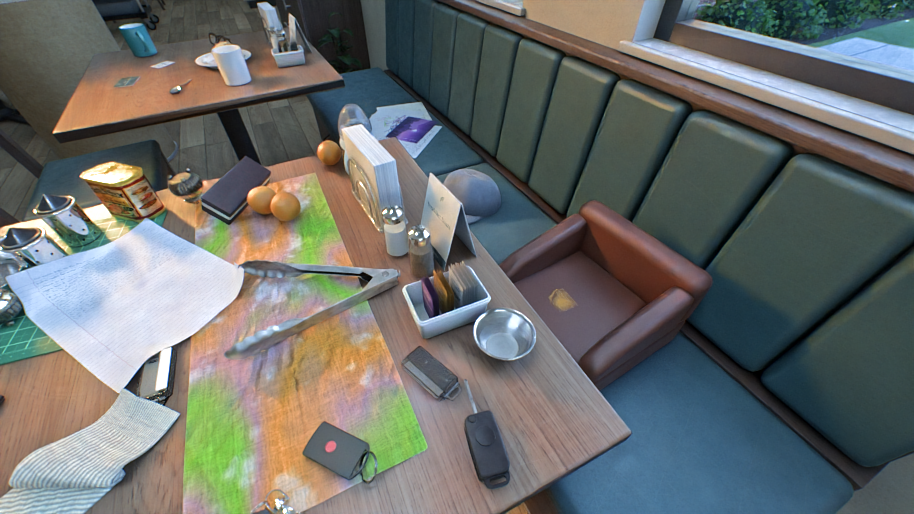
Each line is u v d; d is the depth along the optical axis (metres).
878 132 0.559
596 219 0.796
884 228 0.537
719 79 0.727
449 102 1.584
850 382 0.613
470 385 0.438
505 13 1.214
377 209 0.616
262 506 0.354
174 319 0.514
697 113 0.731
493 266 0.576
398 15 1.840
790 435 0.663
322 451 0.380
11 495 0.362
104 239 0.637
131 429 0.405
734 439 0.660
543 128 1.114
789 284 0.656
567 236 0.809
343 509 0.352
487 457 0.367
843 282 0.592
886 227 0.535
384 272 0.540
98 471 0.360
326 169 0.790
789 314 0.667
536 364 0.456
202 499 0.359
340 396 0.431
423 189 0.730
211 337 0.492
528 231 1.074
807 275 0.630
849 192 0.561
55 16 1.685
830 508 0.588
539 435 0.396
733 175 0.693
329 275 0.567
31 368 0.465
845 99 0.627
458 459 0.381
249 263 0.556
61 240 0.637
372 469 0.375
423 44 1.661
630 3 0.857
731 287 0.744
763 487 0.607
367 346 0.477
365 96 1.815
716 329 0.791
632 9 0.857
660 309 0.654
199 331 0.499
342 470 0.367
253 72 1.237
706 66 0.754
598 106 0.924
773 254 0.667
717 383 0.735
